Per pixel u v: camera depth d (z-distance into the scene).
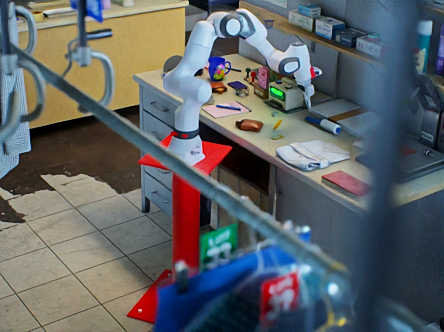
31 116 1.836
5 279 4.190
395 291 3.489
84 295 4.081
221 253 1.547
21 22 5.340
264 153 3.607
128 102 6.054
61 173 5.336
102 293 4.102
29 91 5.517
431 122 3.527
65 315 3.925
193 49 3.458
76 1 1.783
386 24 0.277
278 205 3.671
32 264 4.325
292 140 3.726
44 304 4.002
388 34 0.278
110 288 4.144
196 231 3.810
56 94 5.653
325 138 3.758
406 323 1.128
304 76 3.763
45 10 5.523
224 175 4.165
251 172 4.532
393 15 0.274
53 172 5.346
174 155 1.600
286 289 1.402
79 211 4.866
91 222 4.750
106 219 4.787
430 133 3.548
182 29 6.100
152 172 4.652
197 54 3.457
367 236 0.313
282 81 4.120
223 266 1.469
